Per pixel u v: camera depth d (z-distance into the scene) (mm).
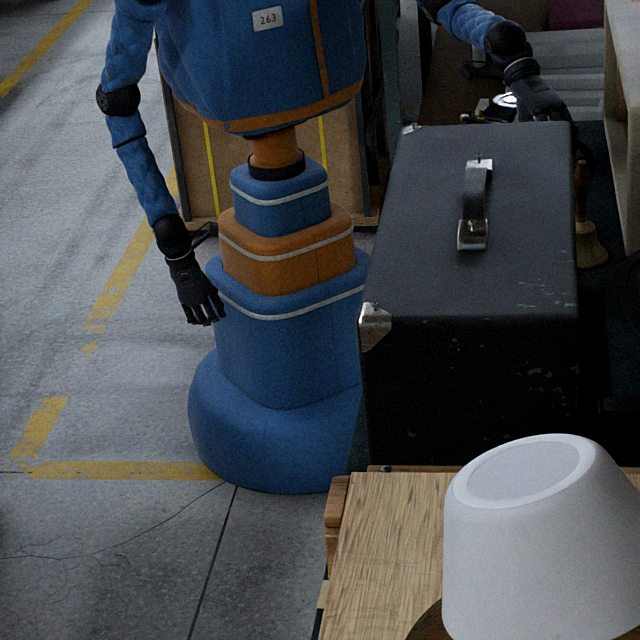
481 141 1880
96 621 2861
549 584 1016
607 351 1882
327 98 2879
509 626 1031
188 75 2818
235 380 3254
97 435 3470
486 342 1477
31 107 5639
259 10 2739
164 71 2918
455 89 4803
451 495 1079
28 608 2918
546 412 1510
